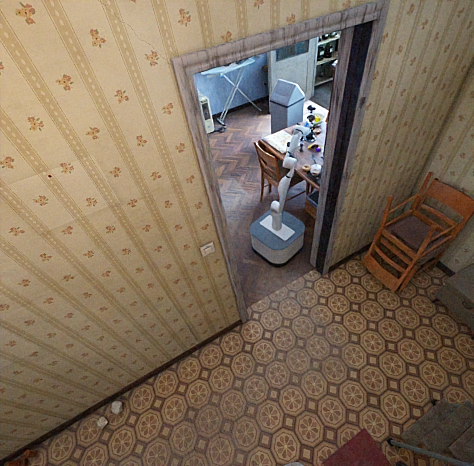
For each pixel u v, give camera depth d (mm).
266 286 2679
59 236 1086
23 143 838
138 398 2145
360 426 1899
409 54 1408
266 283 2701
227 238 1598
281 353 2261
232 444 1902
